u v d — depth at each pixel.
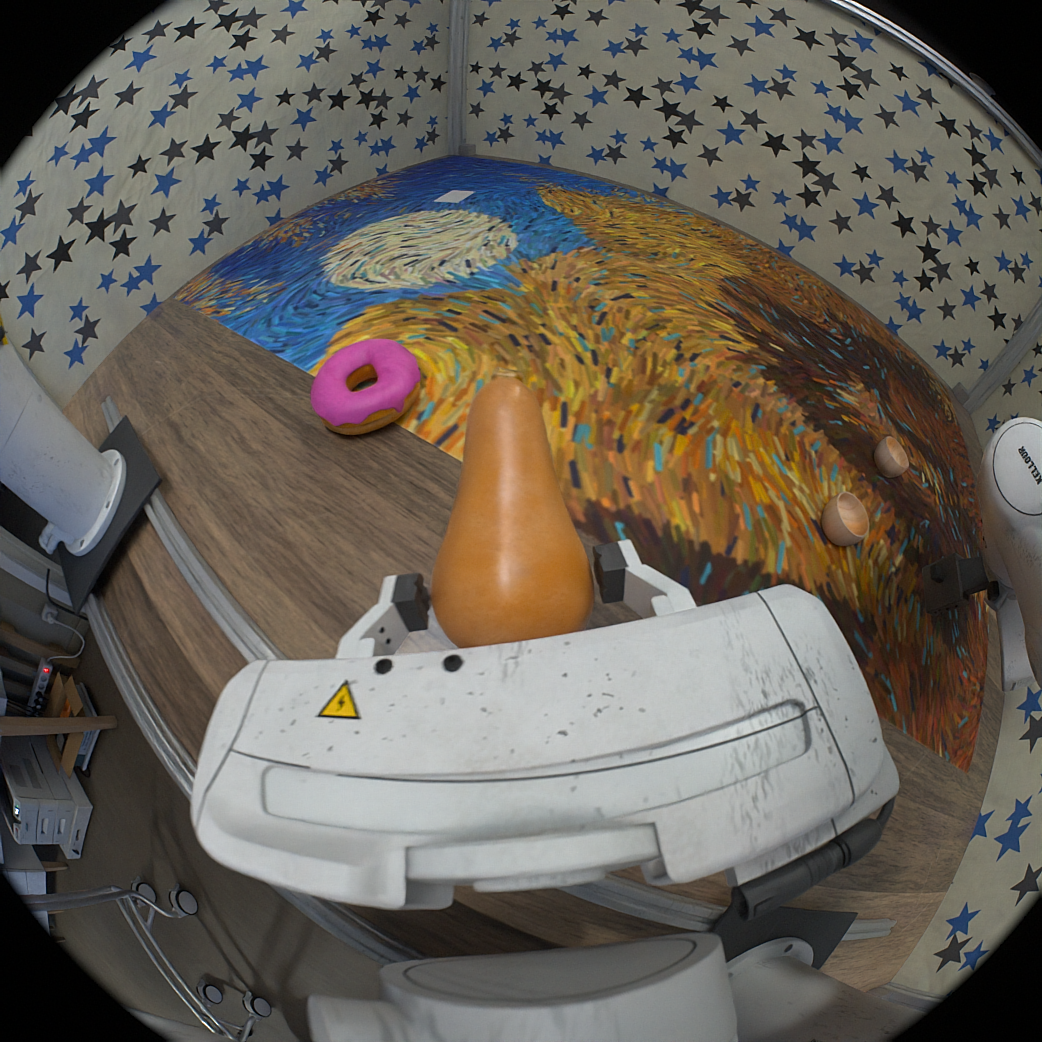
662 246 0.532
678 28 0.270
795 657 0.086
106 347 0.371
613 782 0.073
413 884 0.065
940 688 0.232
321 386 0.287
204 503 0.274
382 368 0.301
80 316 0.277
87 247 0.207
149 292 0.403
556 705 0.089
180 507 0.270
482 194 0.600
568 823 0.067
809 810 0.053
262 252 0.494
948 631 0.262
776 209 0.567
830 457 0.349
